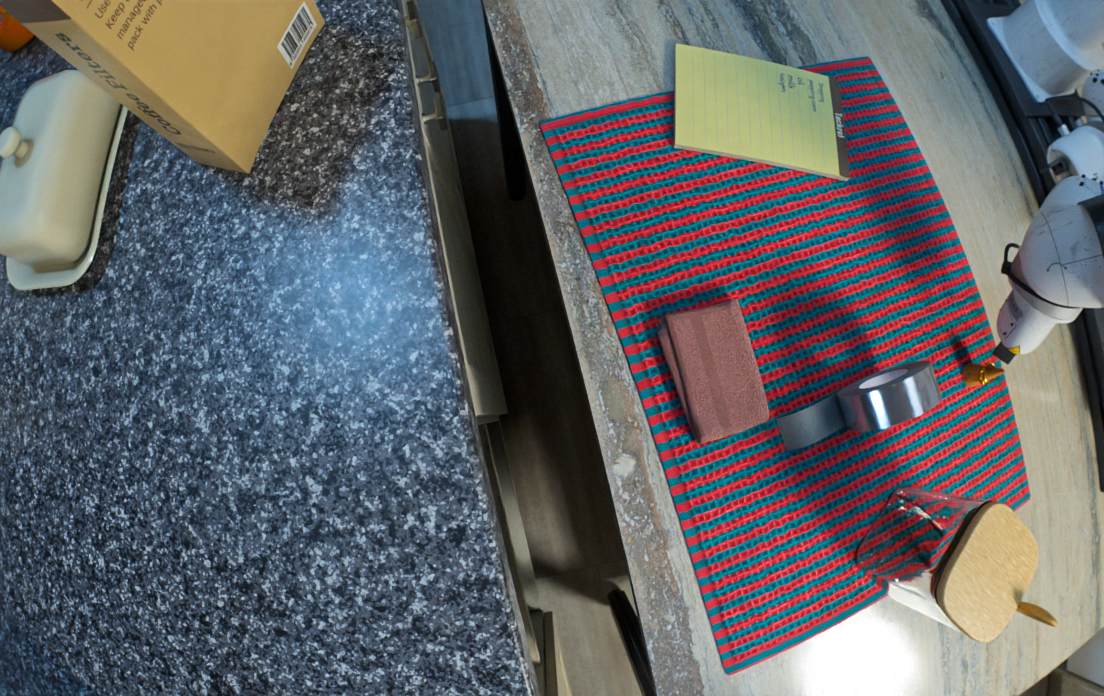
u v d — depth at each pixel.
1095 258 0.221
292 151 0.311
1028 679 0.389
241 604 0.276
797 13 0.489
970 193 0.461
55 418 0.291
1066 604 0.399
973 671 0.395
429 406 0.291
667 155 0.463
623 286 0.447
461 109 1.290
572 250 0.454
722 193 0.458
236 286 0.301
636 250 0.451
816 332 0.441
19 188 0.250
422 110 0.601
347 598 0.277
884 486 0.422
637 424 0.435
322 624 0.275
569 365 1.205
